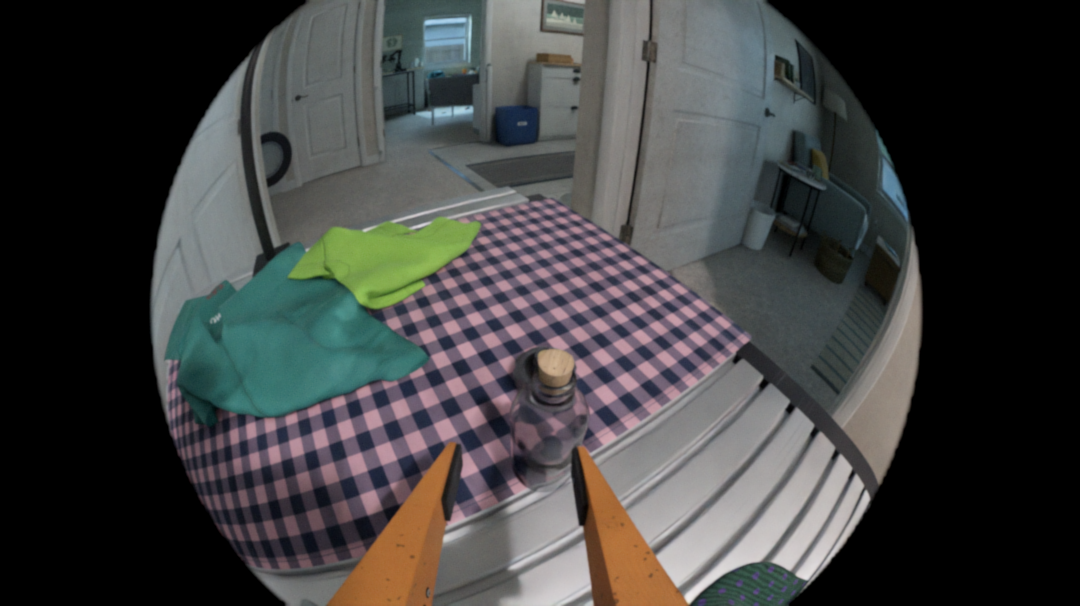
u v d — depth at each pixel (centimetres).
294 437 21.5
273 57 171.9
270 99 205.1
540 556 18.3
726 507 19.1
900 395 43.1
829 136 231.7
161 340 26.5
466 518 19.1
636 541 8.0
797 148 201.9
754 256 198.6
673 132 124.0
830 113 212.9
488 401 25.9
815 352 133.9
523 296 35.5
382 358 26.0
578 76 336.7
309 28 176.5
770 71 127.9
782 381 28.0
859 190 222.6
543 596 15.3
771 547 15.8
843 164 230.5
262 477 18.1
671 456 22.6
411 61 547.9
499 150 334.5
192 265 47.1
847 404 63.5
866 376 56.8
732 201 173.6
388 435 23.0
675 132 123.9
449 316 32.9
